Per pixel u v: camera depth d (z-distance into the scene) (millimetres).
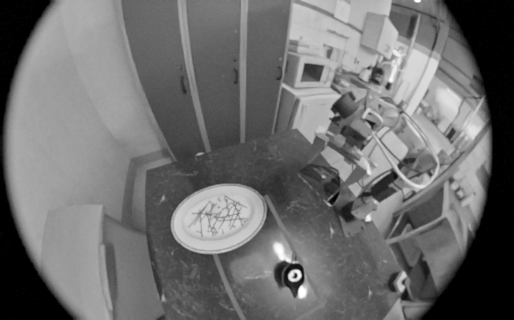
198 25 485
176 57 562
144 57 482
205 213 437
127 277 218
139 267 308
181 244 364
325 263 316
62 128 367
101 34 411
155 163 1462
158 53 504
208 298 244
